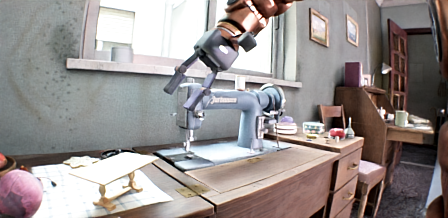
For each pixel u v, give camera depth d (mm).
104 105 707
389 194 1868
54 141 605
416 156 3149
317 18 1584
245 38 347
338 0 1878
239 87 751
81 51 719
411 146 3917
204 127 980
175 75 395
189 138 645
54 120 604
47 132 590
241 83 750
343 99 1773
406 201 1667
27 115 548
